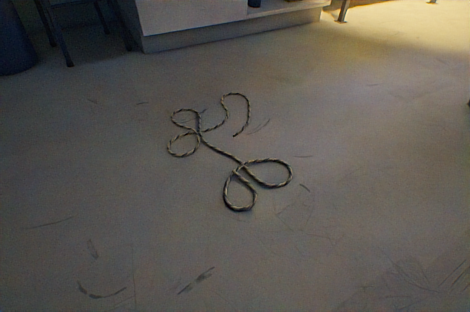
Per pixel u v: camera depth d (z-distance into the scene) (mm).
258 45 1281
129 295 477
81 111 870
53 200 619
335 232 575
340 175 693
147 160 717
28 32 1325
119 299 472
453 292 492
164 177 676
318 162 725
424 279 507
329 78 1062
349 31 1440
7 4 933
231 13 1186
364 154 751
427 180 686
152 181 665
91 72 1057
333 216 603
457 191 662
